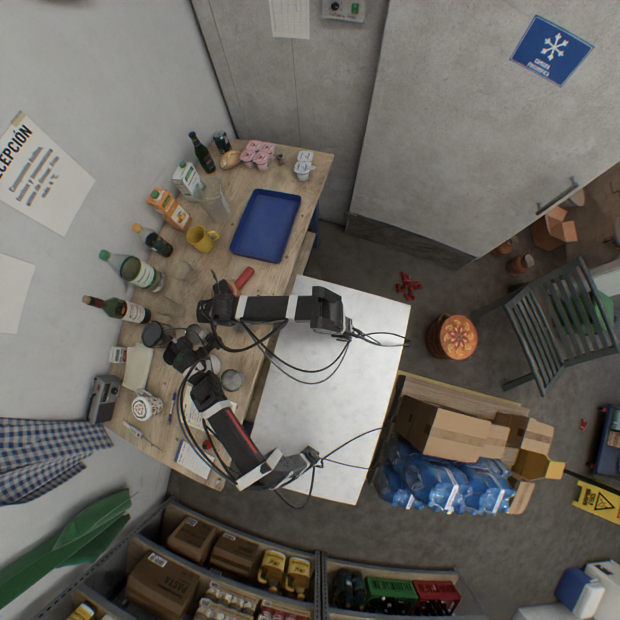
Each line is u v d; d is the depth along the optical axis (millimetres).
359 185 1279
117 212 697
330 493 806
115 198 665
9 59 194
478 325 1721
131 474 1088
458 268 1733
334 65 686
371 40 550
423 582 1229
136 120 599
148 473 1272
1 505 298
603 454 1267
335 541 1458
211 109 927
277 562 1242
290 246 915
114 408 822
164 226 958
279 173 982
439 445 1014
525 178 759
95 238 642
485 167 822
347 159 1193
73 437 601
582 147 491
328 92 818
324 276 1828
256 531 1489
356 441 841
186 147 901
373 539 1448
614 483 1313
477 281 1785
